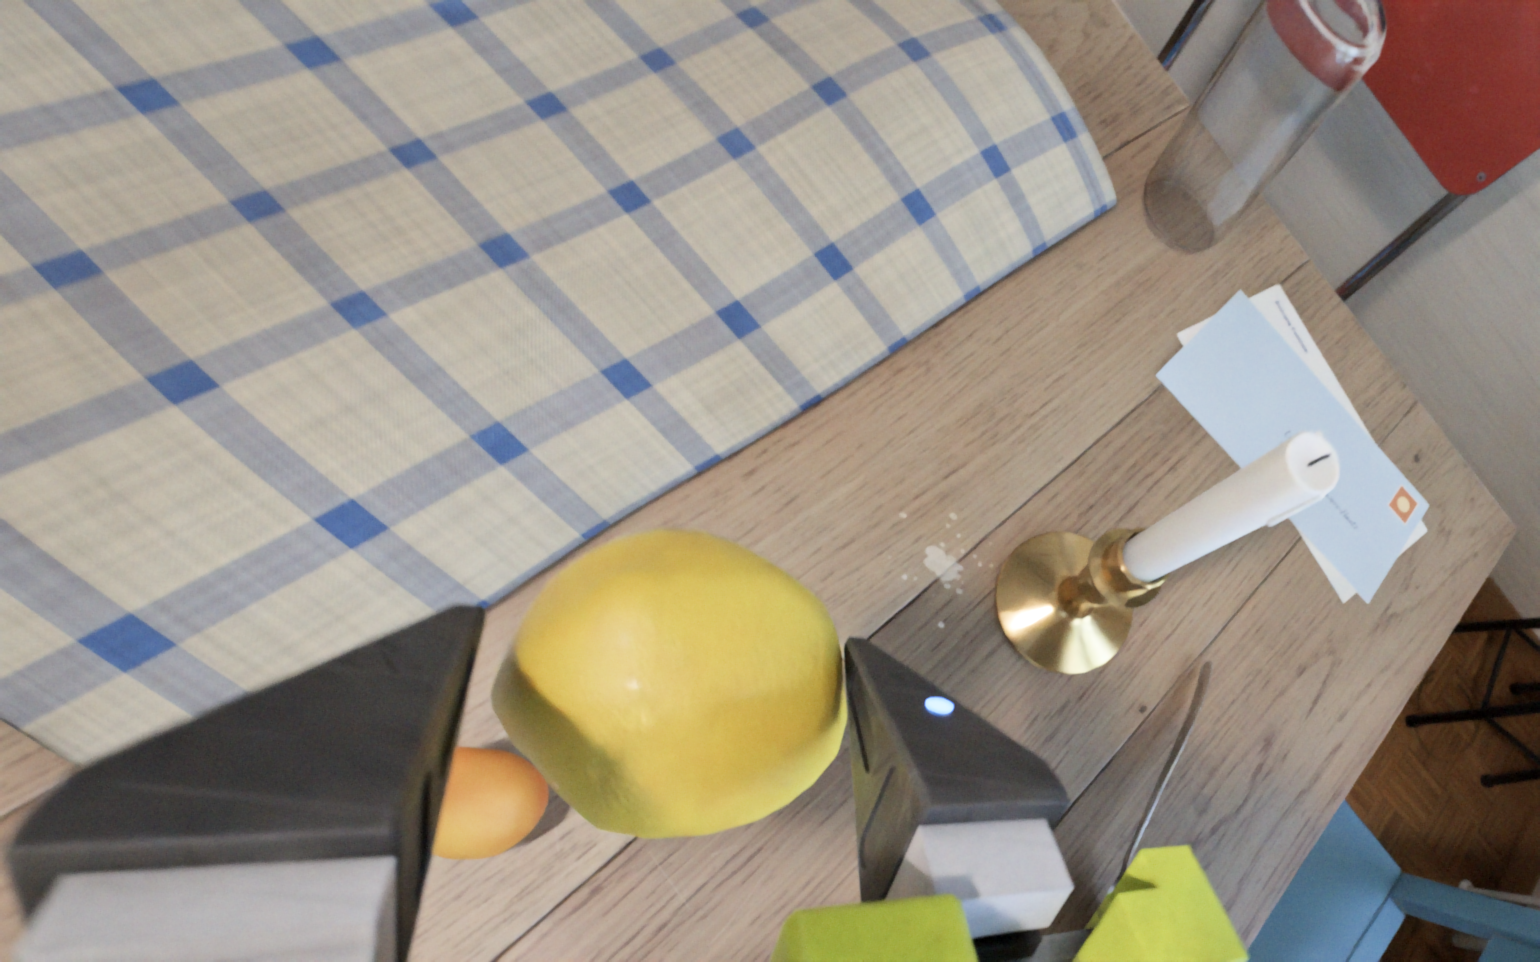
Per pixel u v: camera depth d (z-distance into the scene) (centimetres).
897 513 41.6
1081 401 48.2
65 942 6.9
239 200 30.9
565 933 31.9
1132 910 12.6
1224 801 47.2
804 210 39.9
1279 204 137.1
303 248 31.0
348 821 8.3
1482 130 82.5
